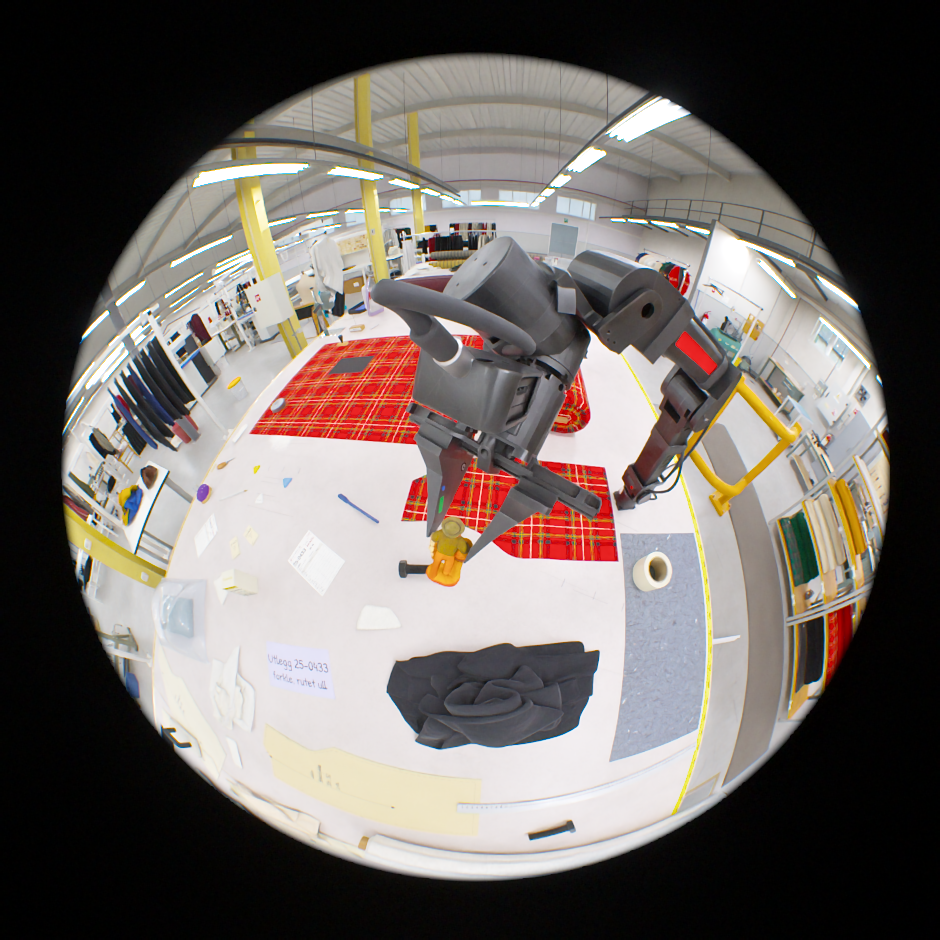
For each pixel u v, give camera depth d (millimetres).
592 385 856
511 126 2752
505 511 163
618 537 516
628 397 825
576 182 5809
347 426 732
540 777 199
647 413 775
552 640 395
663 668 314
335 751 212
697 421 238
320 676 324
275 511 552
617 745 221
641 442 690
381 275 4327
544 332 130
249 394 2520
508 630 412
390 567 487
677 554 472
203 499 536
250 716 197
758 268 1479
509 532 534
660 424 327
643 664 332
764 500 1436
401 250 10253
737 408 2365
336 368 957
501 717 247
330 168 1129
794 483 1512
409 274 2107
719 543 1275
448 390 91
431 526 195
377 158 1838
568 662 349
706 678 261
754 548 1172
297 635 372
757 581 996
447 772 216
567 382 161
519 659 354
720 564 1177
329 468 638
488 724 246
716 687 630
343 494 590
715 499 1472
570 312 120
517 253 95
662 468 381
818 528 610
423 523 549
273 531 517
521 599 449
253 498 573
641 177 4224
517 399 100
